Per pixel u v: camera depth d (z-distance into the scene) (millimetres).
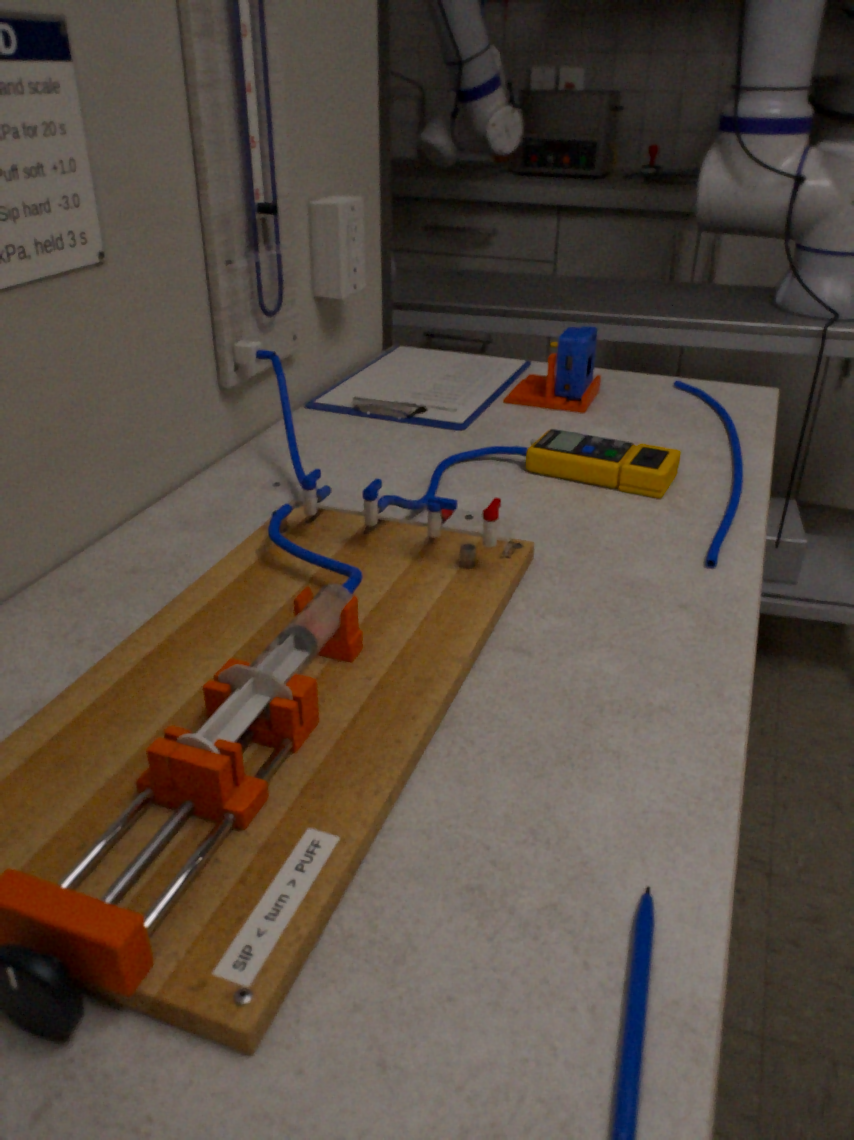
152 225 844
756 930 1370
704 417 1161
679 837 526
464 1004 431
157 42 806
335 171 1166
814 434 2279
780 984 1289
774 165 1571
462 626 689
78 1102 389
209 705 567
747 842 1525
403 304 1712
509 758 585
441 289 1802
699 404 1206
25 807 518
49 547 792
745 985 1287
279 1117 384
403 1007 429
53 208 720
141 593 764
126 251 817
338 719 590
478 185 2254
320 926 460
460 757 585
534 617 735
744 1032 1224
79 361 785
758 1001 1265
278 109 985
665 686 654
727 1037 1218
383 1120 383
